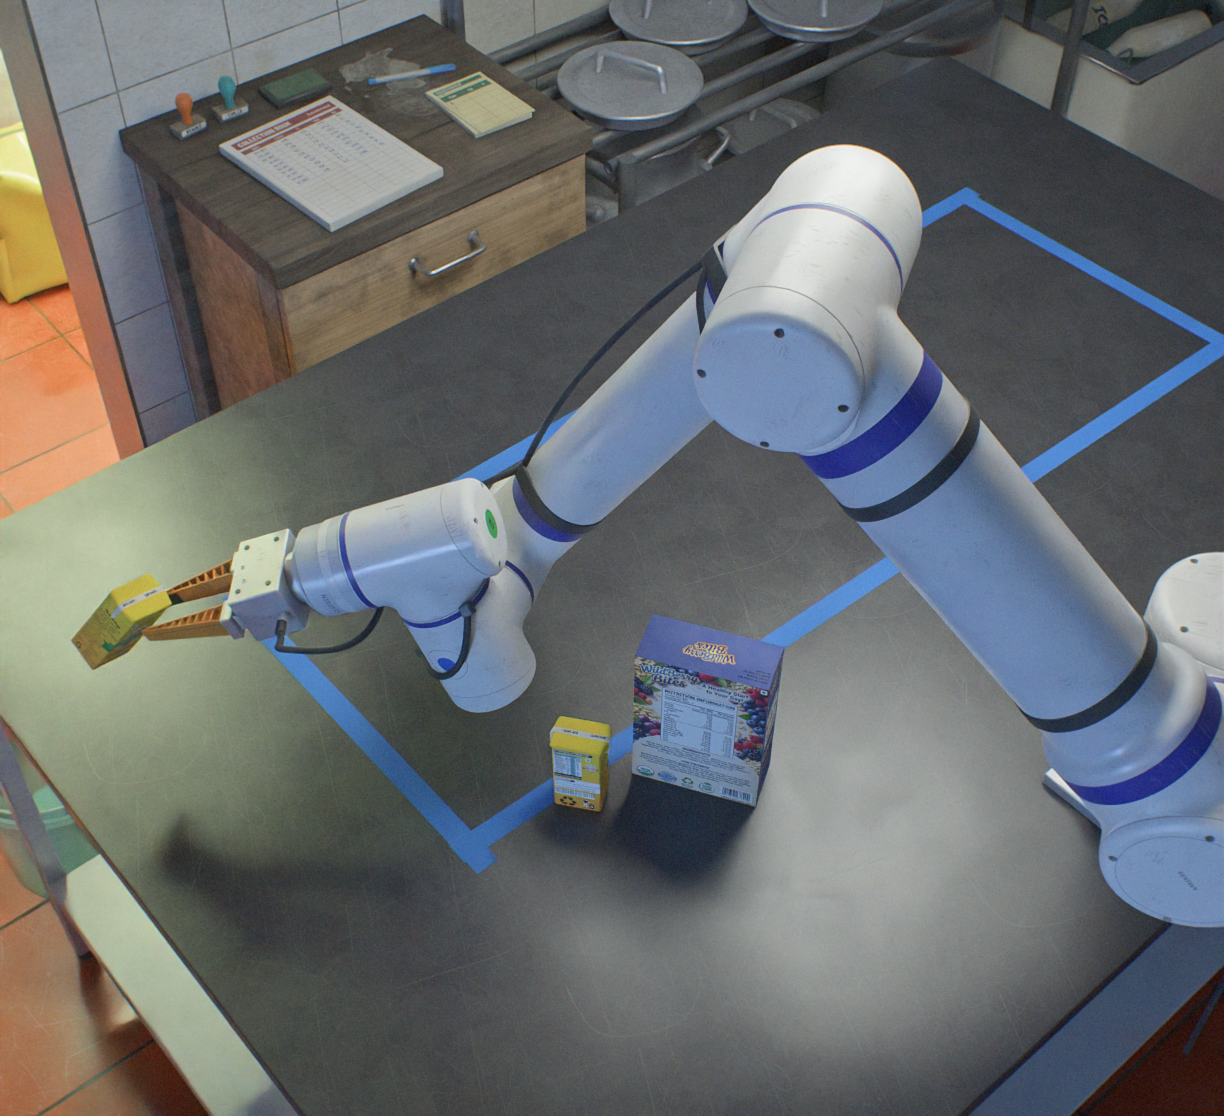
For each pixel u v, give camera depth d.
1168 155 3.563
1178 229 2.510
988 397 2.241
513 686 1.713
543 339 2.317
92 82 2.496
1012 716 1.867
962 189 2.577
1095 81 3.375
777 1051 1.586
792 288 1.224
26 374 3.609
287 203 2.439
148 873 1.716
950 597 1.359
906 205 1.342
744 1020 1.608
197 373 2.869
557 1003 1.618
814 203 1.301
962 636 1.402
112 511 2.077
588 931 1.673
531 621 1.958
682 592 1.992
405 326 2.334
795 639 1.942
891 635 1.948
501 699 1.713
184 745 1.829
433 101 2.628
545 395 2.236
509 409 2.216
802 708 1.872
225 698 1.874
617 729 1.849
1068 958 1.657
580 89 2.751
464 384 2.250
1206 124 3.596
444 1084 1.560
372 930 1.672
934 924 1.683
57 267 3.753
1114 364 2.291
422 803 1.778
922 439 1.282
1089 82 3.388
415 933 1.670
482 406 2.219
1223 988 1.892
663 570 2.016
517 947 1.660
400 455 2.152
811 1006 1.619
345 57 2.724
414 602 1.628
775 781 1.802
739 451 2.163
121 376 2.871
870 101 2.750
